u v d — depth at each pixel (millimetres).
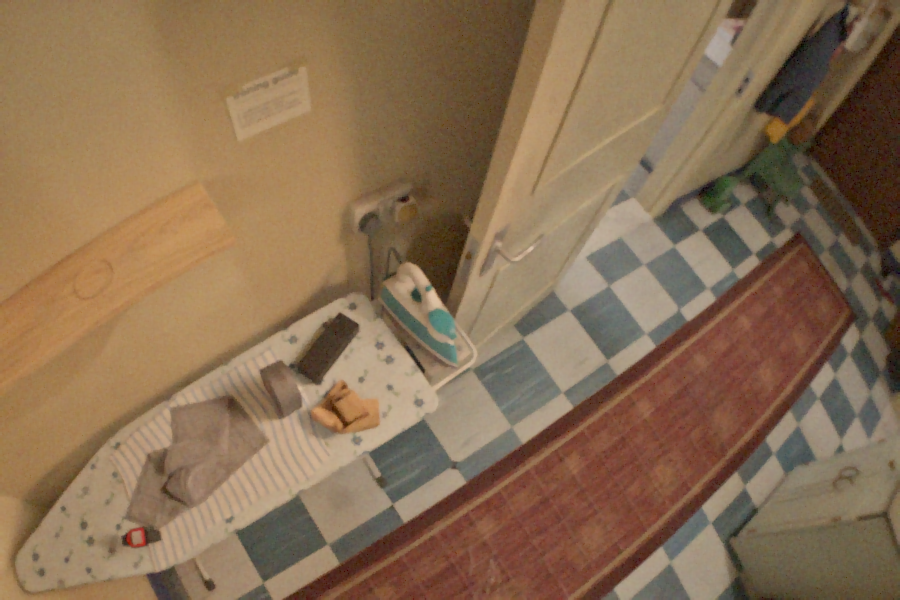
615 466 1860
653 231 2169
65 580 939
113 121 489
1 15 283
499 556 1785
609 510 1815
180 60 465
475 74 734
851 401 1909
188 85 504
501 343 2009
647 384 1949
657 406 1922
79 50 378
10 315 607
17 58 339
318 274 1102
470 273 1021
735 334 2010
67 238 604
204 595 1773
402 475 1877
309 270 1066
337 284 1192
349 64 600
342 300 1089
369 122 737
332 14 504
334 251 1052
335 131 719
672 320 2033
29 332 597
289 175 761
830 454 1838
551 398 1943
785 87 1183
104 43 388
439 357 1048
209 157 634
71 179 525
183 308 926
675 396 1932
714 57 1538
